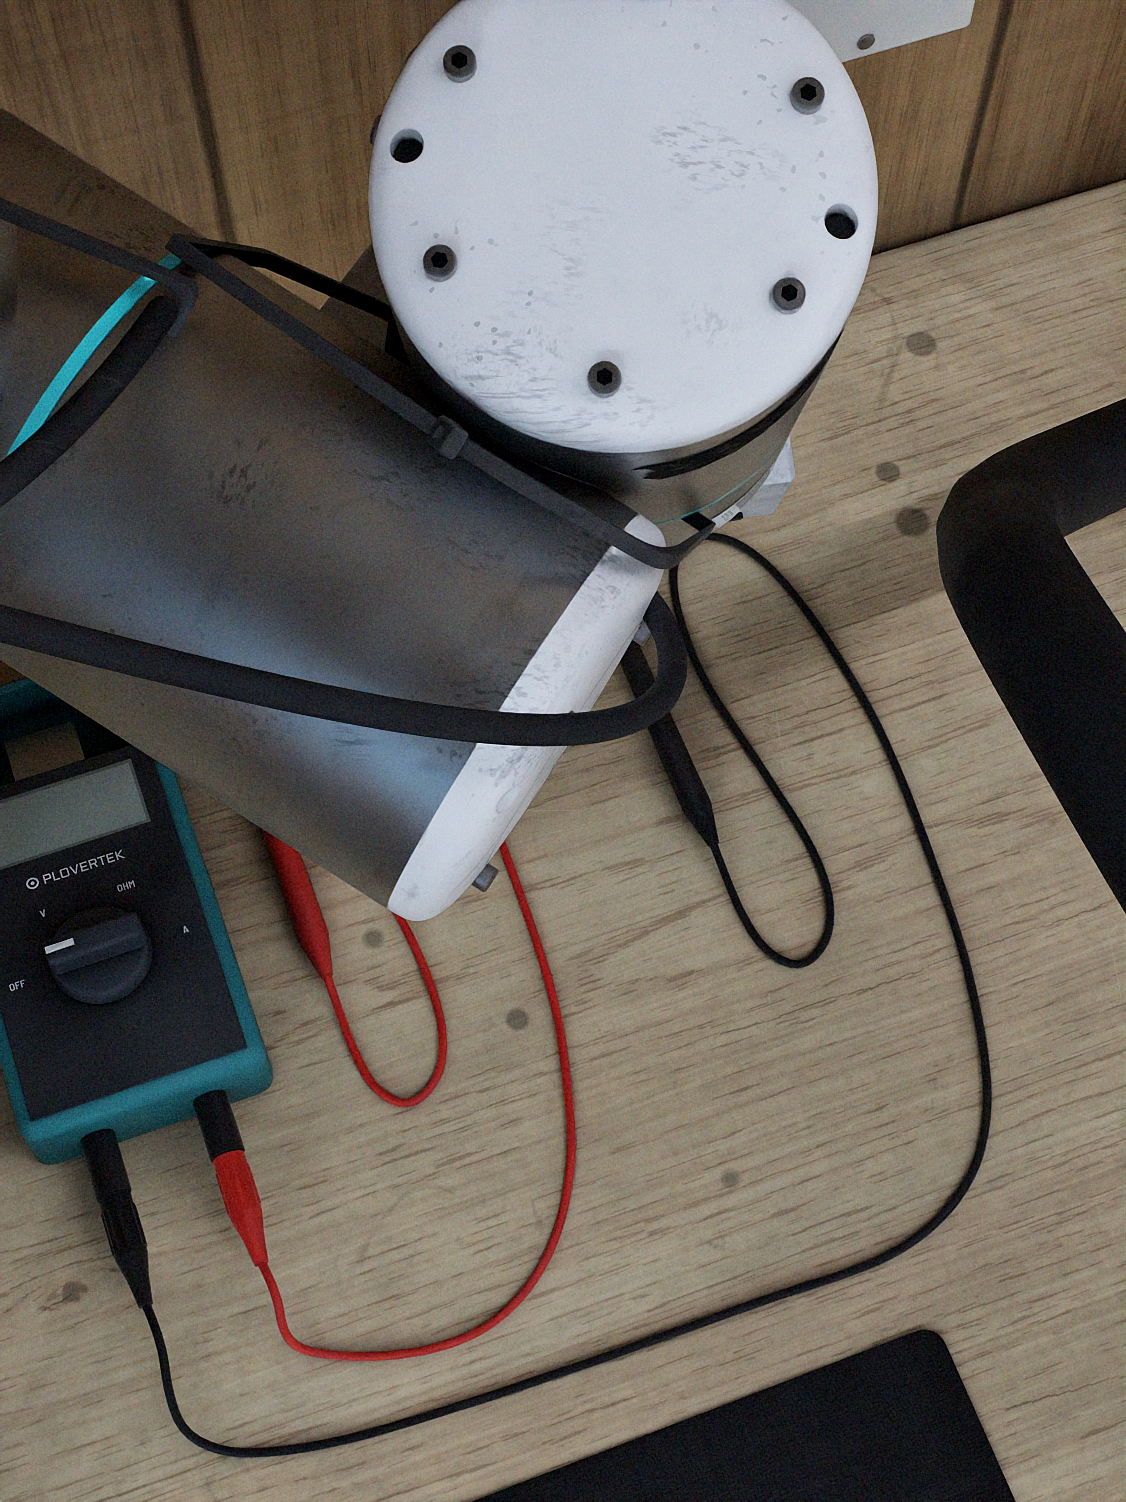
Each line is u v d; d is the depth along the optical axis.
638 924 0.757
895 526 0.828
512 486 0.435
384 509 0.446
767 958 0.752
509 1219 0.712
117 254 0.443
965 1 0.711
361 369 0.438
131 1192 0.716
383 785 0.448
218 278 0.447
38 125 0.680
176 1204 0.714
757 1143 0.723
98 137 0.692
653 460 0.451
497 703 0.441
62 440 0.396
